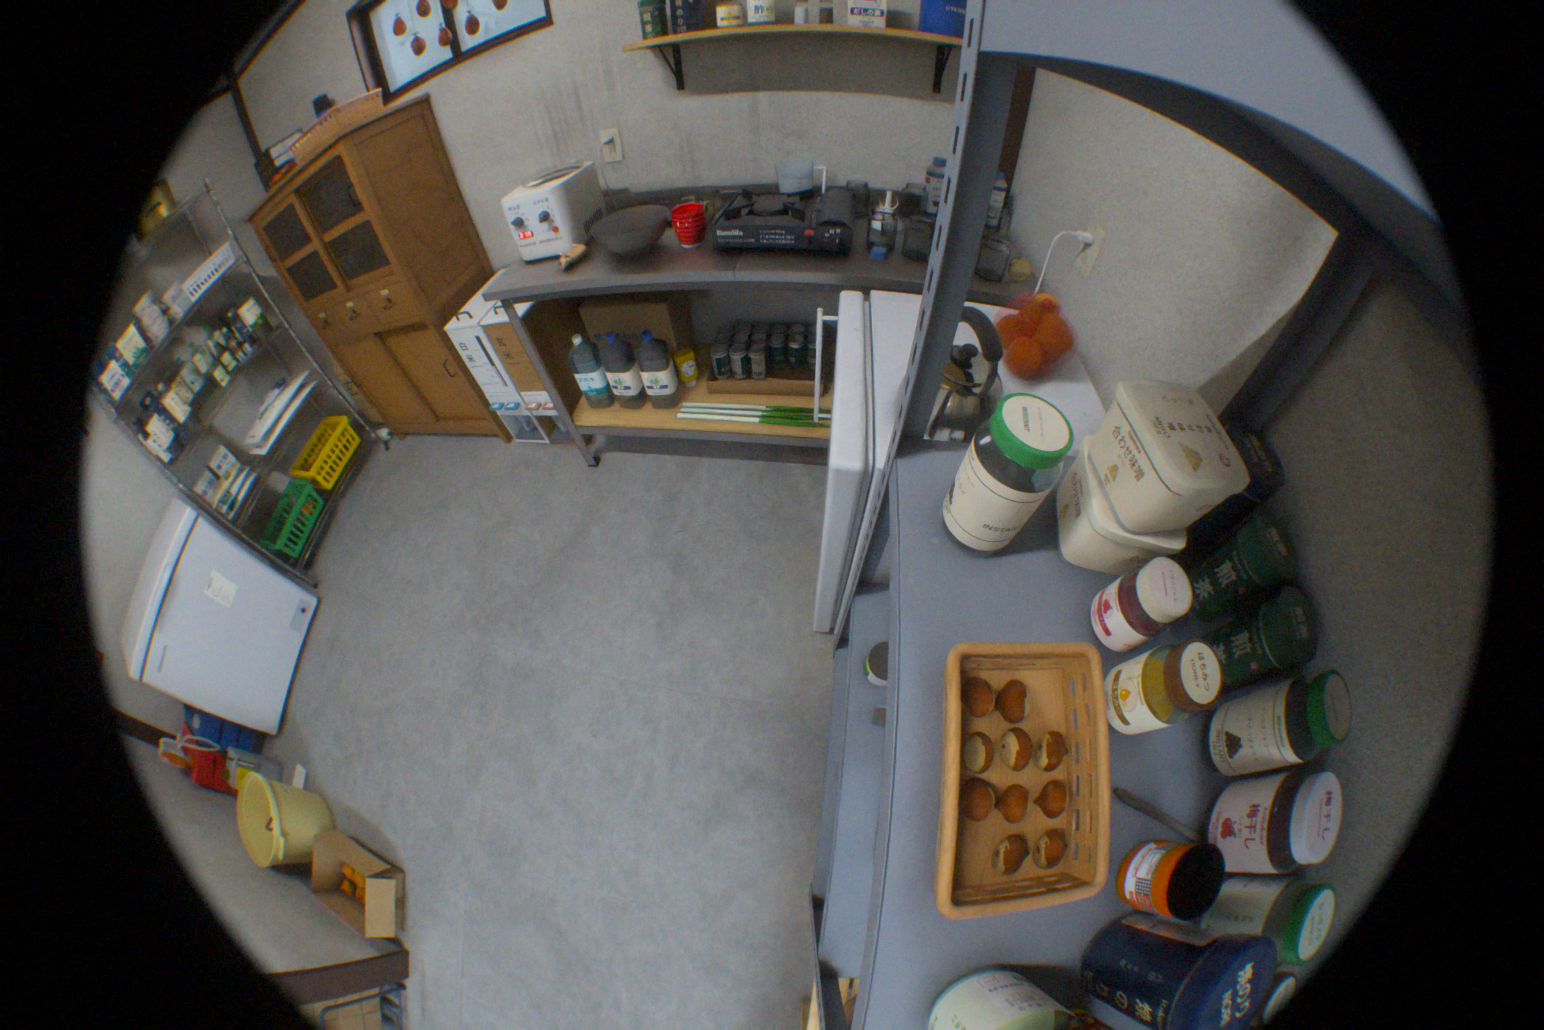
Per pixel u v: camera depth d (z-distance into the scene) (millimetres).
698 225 934
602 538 1496
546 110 921
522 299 1016
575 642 1281
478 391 1514
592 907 818
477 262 1339
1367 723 122
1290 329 240
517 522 1538
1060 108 663
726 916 833
